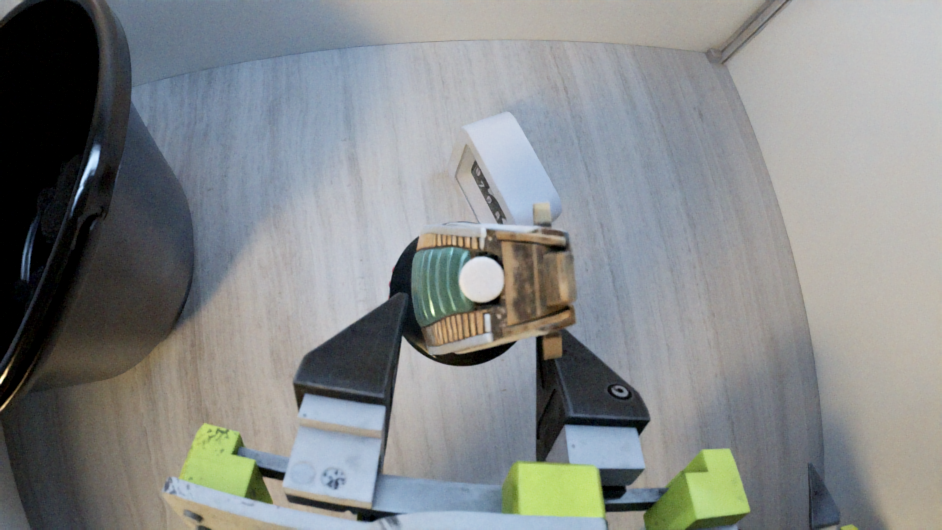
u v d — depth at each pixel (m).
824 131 0.489
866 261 0.451
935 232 0.336
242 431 0.409
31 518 0.305
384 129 0.510
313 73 0.511
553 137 0.547
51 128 0.313
